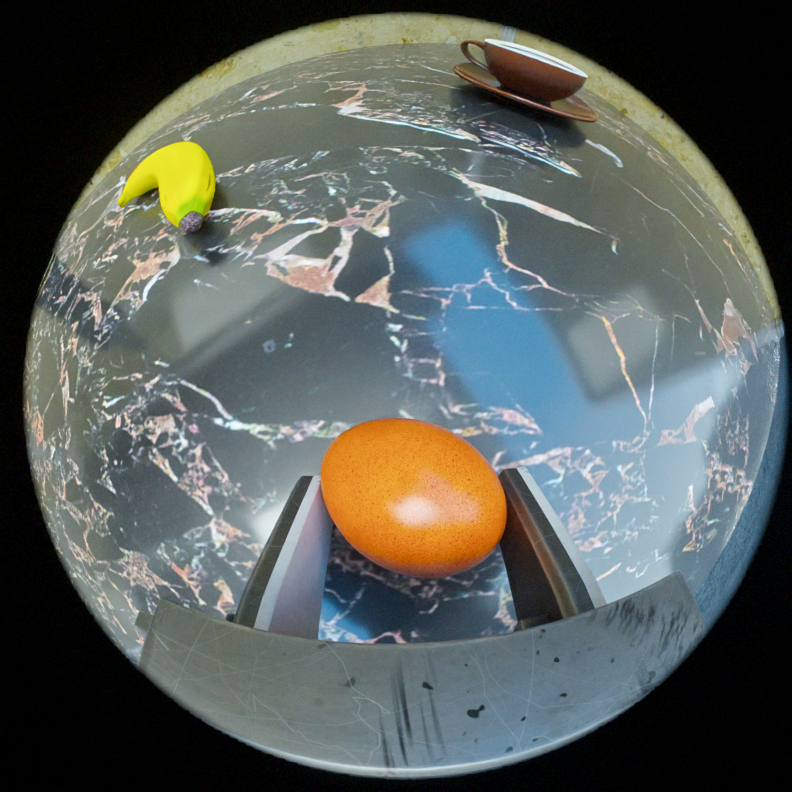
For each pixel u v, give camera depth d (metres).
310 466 0.112
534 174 0.153
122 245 0.135
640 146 0.196
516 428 0.118
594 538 0.108
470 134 0.160
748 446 0.120
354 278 0.129
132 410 0.112
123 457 0.107
